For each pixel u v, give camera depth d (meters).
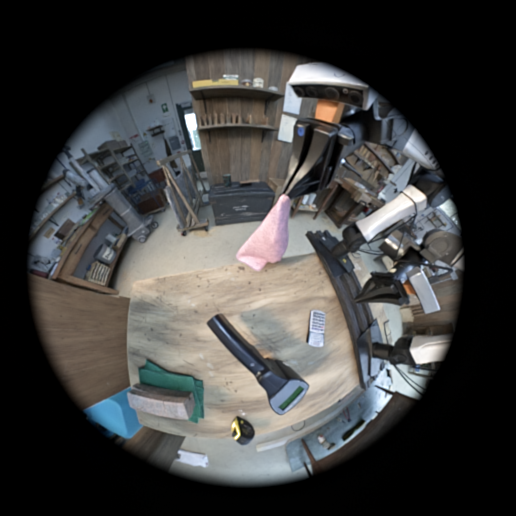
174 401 0.097
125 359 0.206
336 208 1.537
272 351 0.227
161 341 0.219
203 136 0.582
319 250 0.343
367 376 0.119
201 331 0.248
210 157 0.820
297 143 0.071
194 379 0.176
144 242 1.289
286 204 0.149
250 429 0.093
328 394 0.141
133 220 0.968
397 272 0.094
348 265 0.305
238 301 0.292
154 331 0.230
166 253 1.183
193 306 0.279
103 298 0.208
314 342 0.216
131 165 1.097
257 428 0.106
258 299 0.296
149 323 0.239
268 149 0.809
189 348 0.222
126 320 0.293
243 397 0.162
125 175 0.864
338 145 0.051
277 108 0.372
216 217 1.241
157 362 0.185
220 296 0.297
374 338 0.171
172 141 1.231
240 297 0.298
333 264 0.316
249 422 0.115
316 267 0.349
